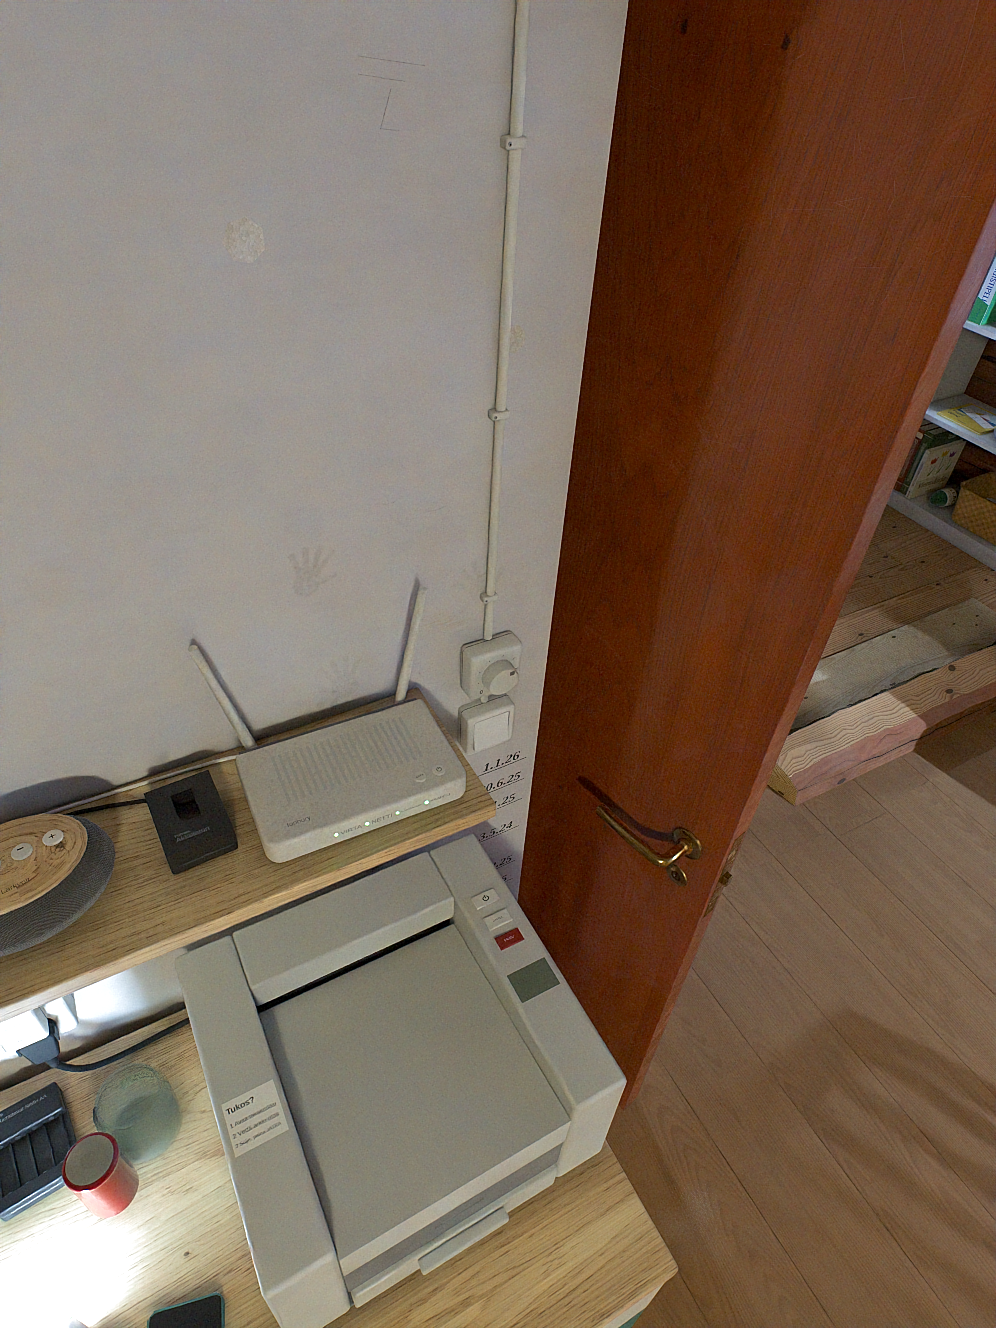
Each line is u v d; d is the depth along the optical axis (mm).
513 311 703
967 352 3206
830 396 718
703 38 678
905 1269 1530
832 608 823
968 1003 1905
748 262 726
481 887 981
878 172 620
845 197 644
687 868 1169
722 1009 1867
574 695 1206
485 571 877
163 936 701
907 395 669
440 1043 887
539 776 1386
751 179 694
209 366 611
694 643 971
